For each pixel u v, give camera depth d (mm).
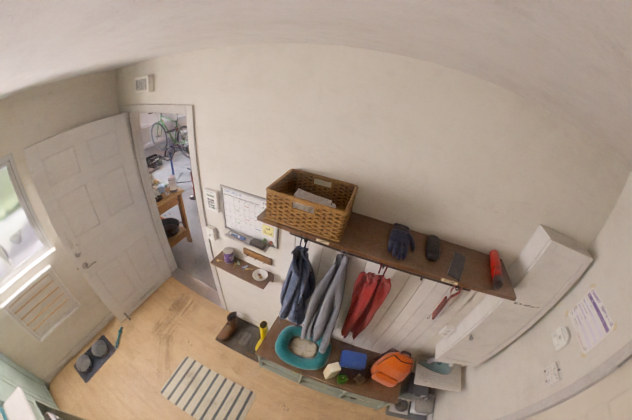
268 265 1521
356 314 1214
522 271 715
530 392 545
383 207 984
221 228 1535
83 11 158
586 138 416
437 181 827
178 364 1616
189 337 1890
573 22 63
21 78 326
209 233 1561
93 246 1408
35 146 761
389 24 350
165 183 2664
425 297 1116
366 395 1262
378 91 756
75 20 173
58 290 1153
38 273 959
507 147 632
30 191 857
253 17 409
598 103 159
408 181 880
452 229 890
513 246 780
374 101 781
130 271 1862
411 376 1443
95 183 1328
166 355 1657
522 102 525
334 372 1285
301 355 1493
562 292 604
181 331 1924
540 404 423
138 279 1982
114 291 1680
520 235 743
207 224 1586
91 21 210
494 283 662
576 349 408
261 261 1504
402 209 951
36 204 924
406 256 817
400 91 723
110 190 1487
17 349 620
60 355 1075
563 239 580
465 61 439
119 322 1783
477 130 663
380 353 1568
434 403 1355
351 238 884
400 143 821
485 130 648
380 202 979
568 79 179
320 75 807
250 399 1476
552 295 645
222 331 1949
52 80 694
